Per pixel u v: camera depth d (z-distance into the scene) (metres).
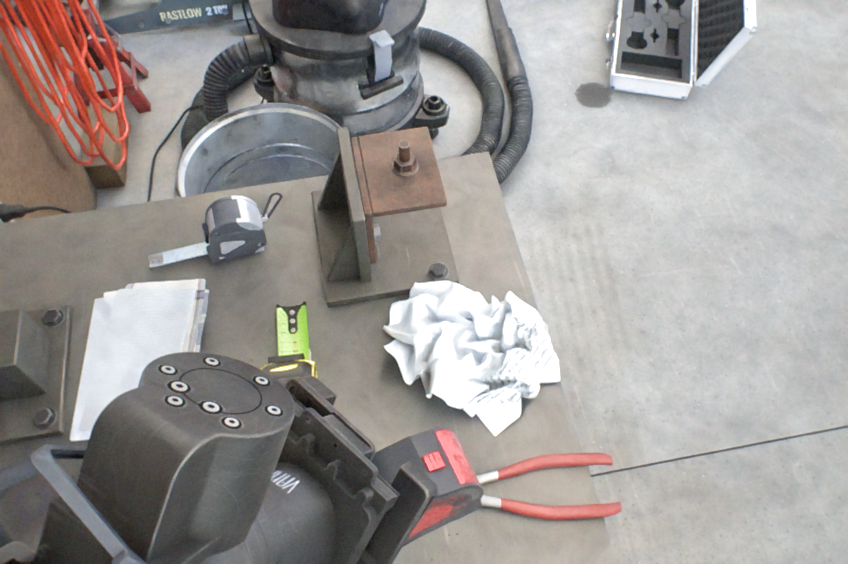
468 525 0.656
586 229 1.881
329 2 1.573
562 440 0.698
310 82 1.721
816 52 2.229
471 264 0.804
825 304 1.760
